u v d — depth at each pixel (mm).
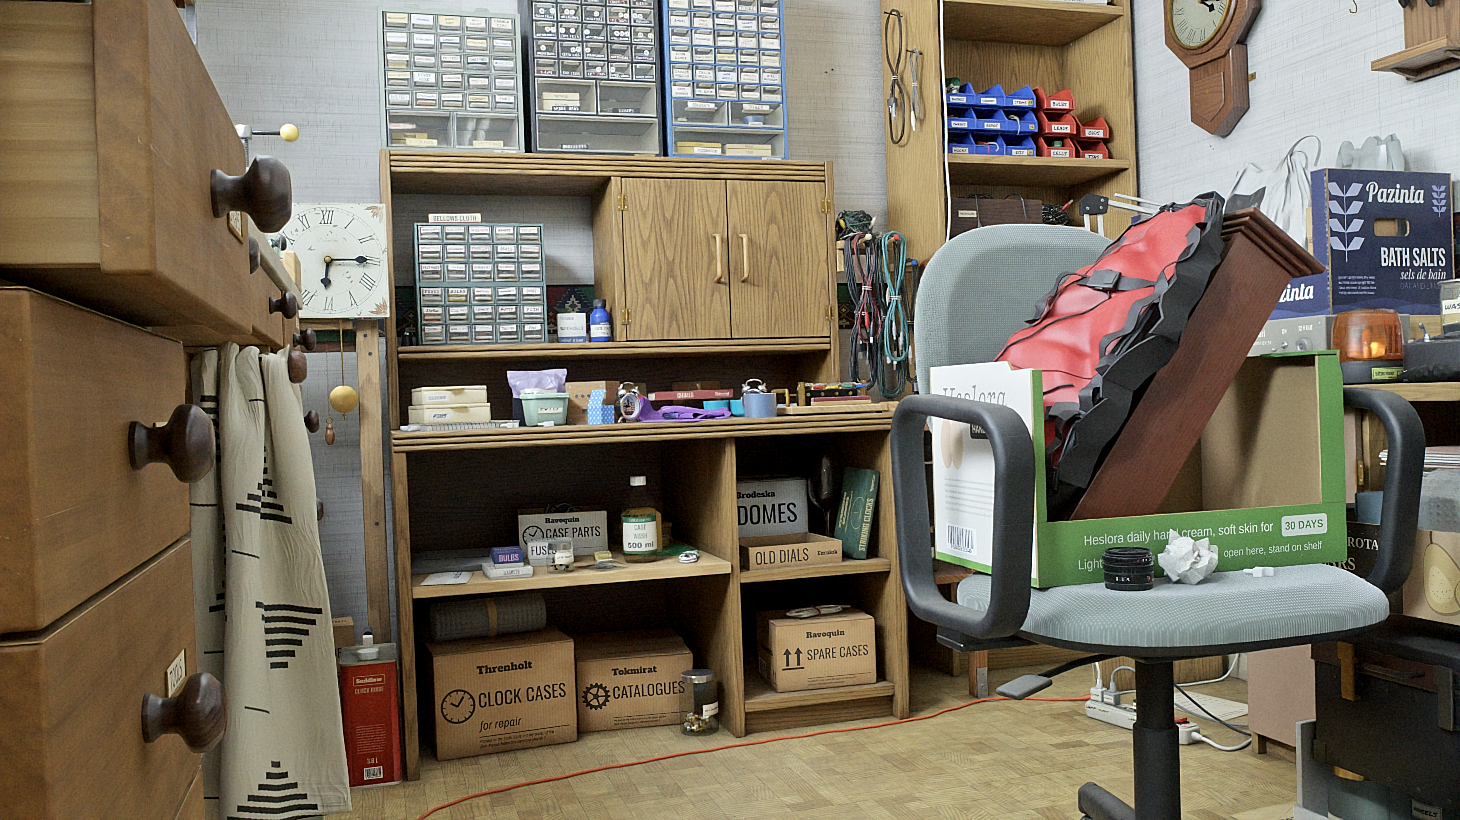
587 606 2958
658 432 2387
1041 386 1352
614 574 2376
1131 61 3070
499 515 2891
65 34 400
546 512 2712
